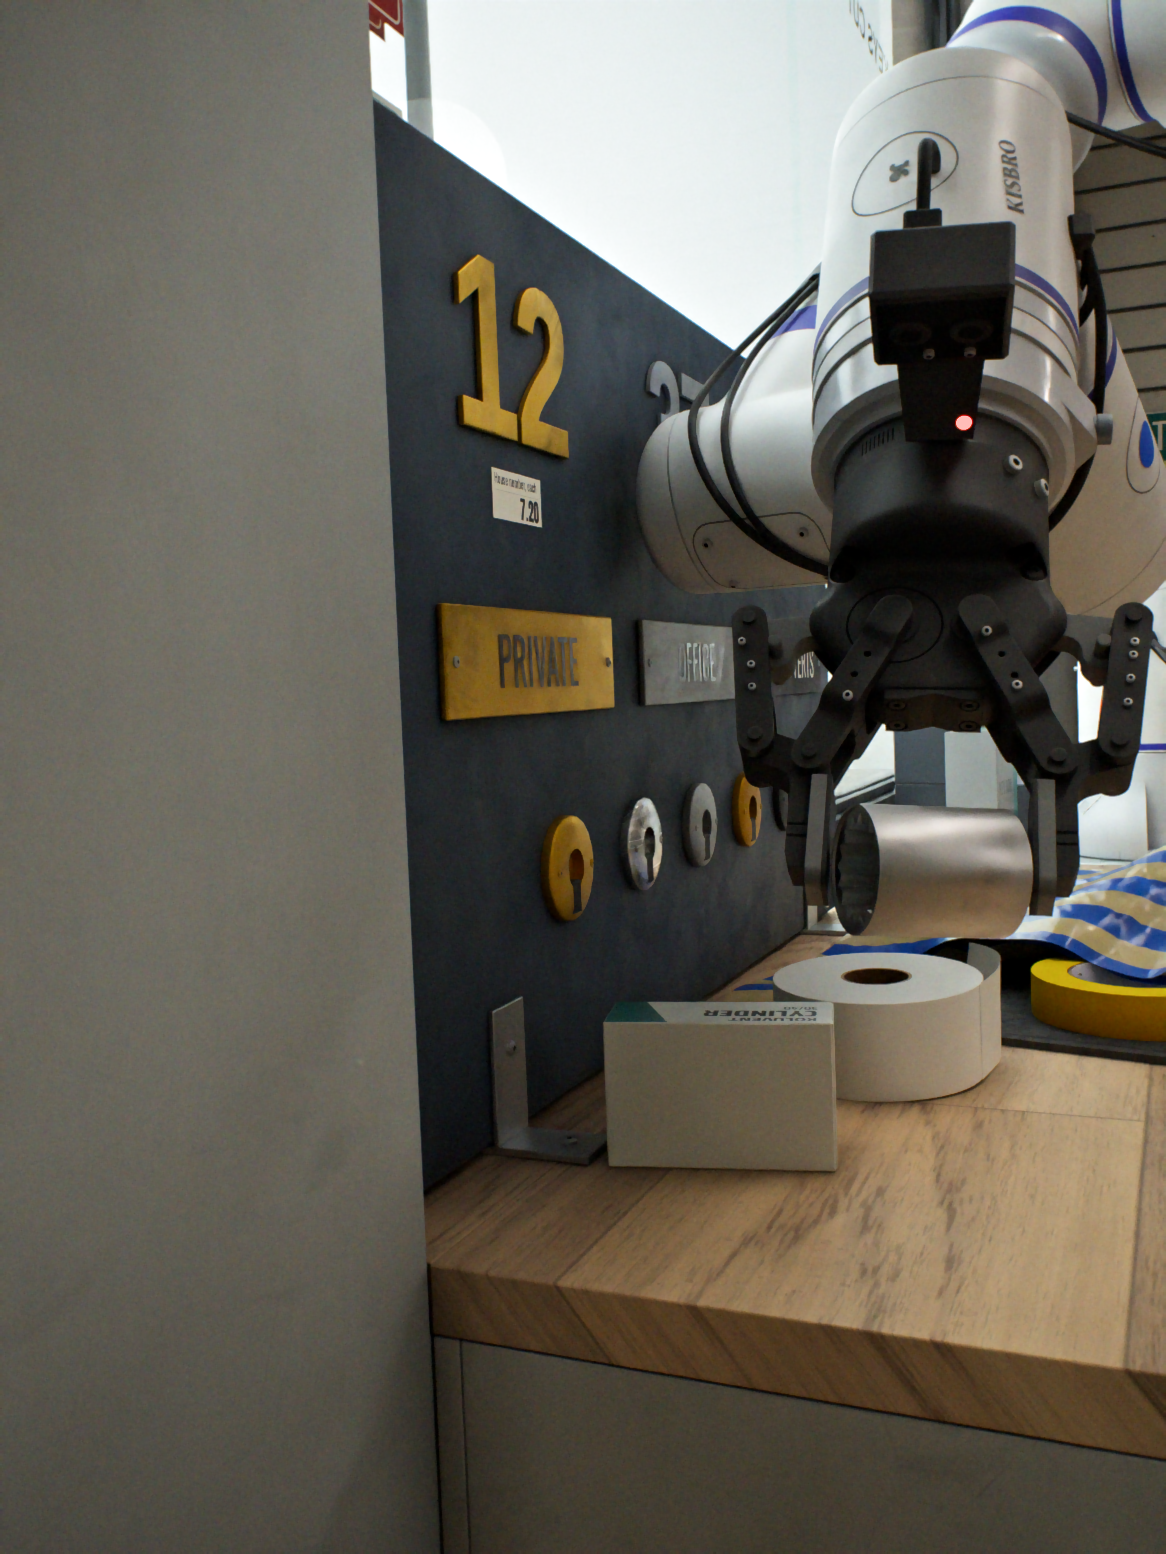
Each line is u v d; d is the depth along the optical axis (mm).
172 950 371
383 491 471
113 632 351
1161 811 1351
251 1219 400
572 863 683
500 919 613
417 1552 483
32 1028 325
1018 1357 412
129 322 358
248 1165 399
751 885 966
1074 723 3376
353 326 455
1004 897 405
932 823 408
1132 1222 505
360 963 454
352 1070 449
